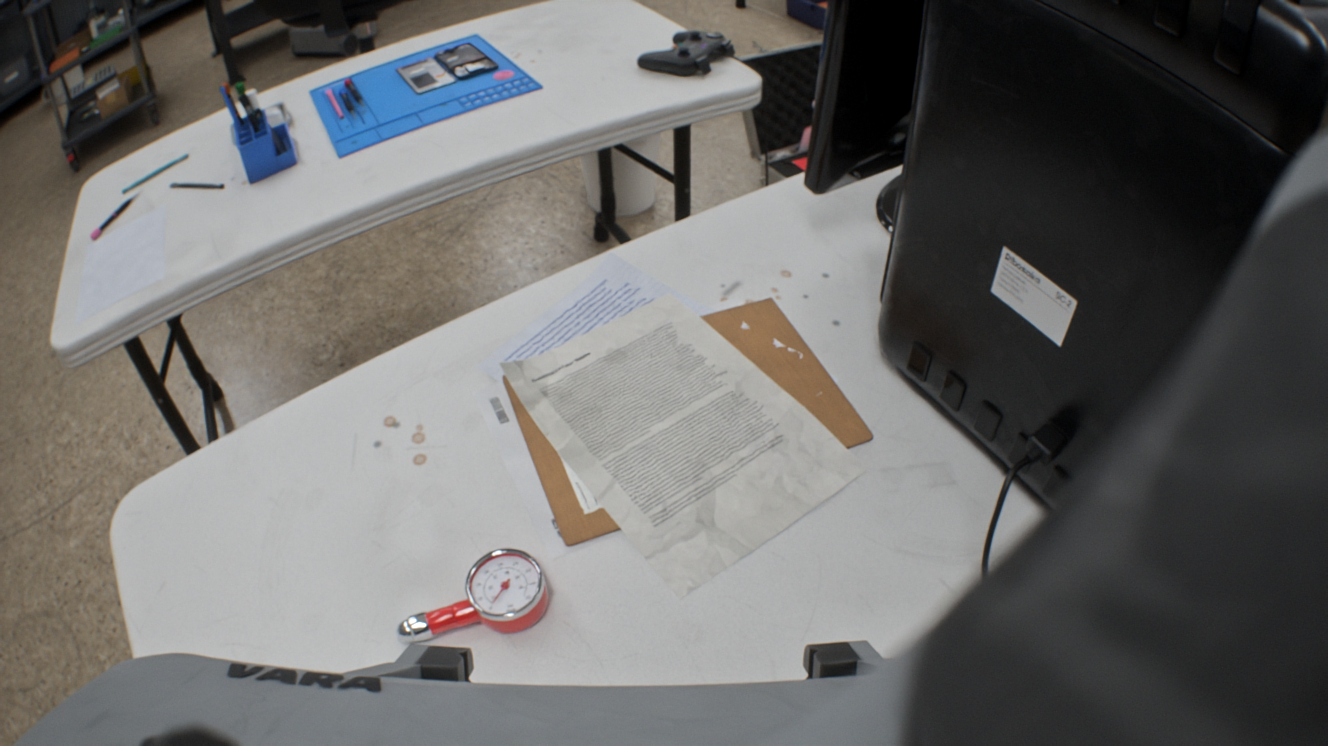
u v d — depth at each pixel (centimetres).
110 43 236.2
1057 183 48.7
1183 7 32.1
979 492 68.4
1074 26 40.8
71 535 140.2
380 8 207.6
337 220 101.8
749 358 79.5
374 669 15.4
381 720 10.9
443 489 70.6
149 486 71.2
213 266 95.9
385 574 64.8
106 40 236.8
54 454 156.1
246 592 63.3
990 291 59.5
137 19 378.0
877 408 75.4
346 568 65.1
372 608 62.6
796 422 73.6
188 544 66.5
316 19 204.6
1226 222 37.3
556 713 11.6
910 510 67.5
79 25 357.1
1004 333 60.1
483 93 122.6
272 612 62.0
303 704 11.1
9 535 139.3
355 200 103.3
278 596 63.1
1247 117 32.4
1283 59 27.8
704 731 10.9
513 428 75.0
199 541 66.8
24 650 119.8
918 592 62.1
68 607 128.0
